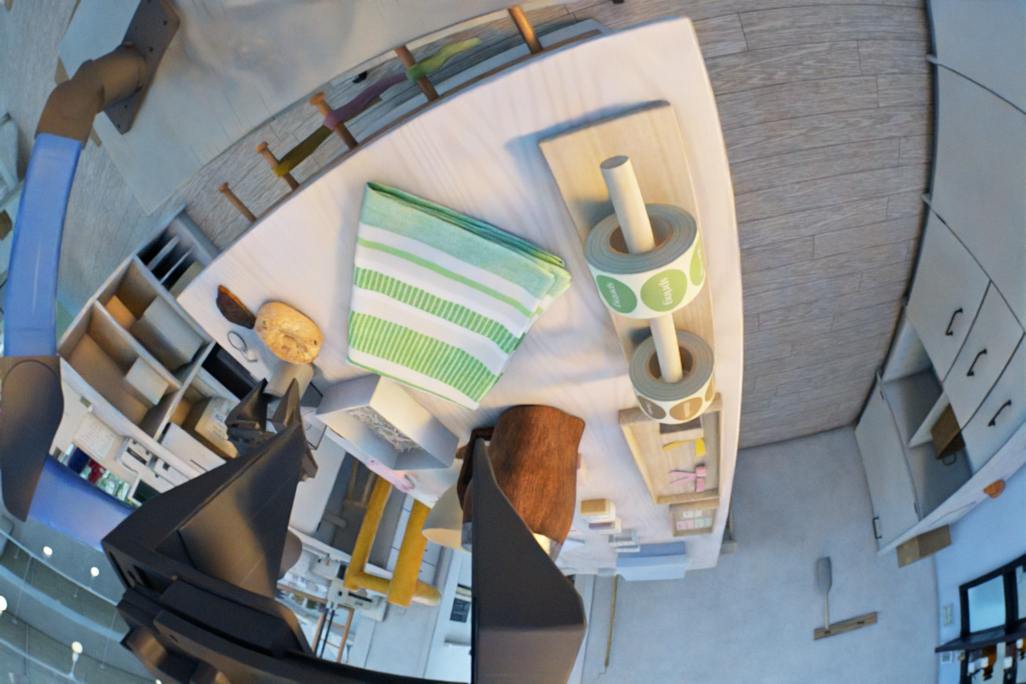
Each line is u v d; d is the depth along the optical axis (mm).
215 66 246
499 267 309
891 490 1074
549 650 59
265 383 471
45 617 1492
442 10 213
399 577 1038
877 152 681
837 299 1109
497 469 413
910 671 557
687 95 190
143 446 1127
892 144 637
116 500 218
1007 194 267
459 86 321
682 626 1502
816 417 1650
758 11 562
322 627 2045
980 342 489
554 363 405
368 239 310
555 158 233
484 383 413
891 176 707
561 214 277
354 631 2806
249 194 1269
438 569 2403
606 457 543
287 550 381
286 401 428
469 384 425
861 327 1160
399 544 2165
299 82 263
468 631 3134
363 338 408
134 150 318
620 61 186
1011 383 341
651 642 1519
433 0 207
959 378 609
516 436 440
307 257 353
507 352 373
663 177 226
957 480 728
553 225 285
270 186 1233
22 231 140
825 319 1192
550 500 387
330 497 2429
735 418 423
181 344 1324
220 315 460
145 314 1181
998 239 346
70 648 1591
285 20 218
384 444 601
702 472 502
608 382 413
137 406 1399
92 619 2716
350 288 375
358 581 1498
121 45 193
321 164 1146
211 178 1223
